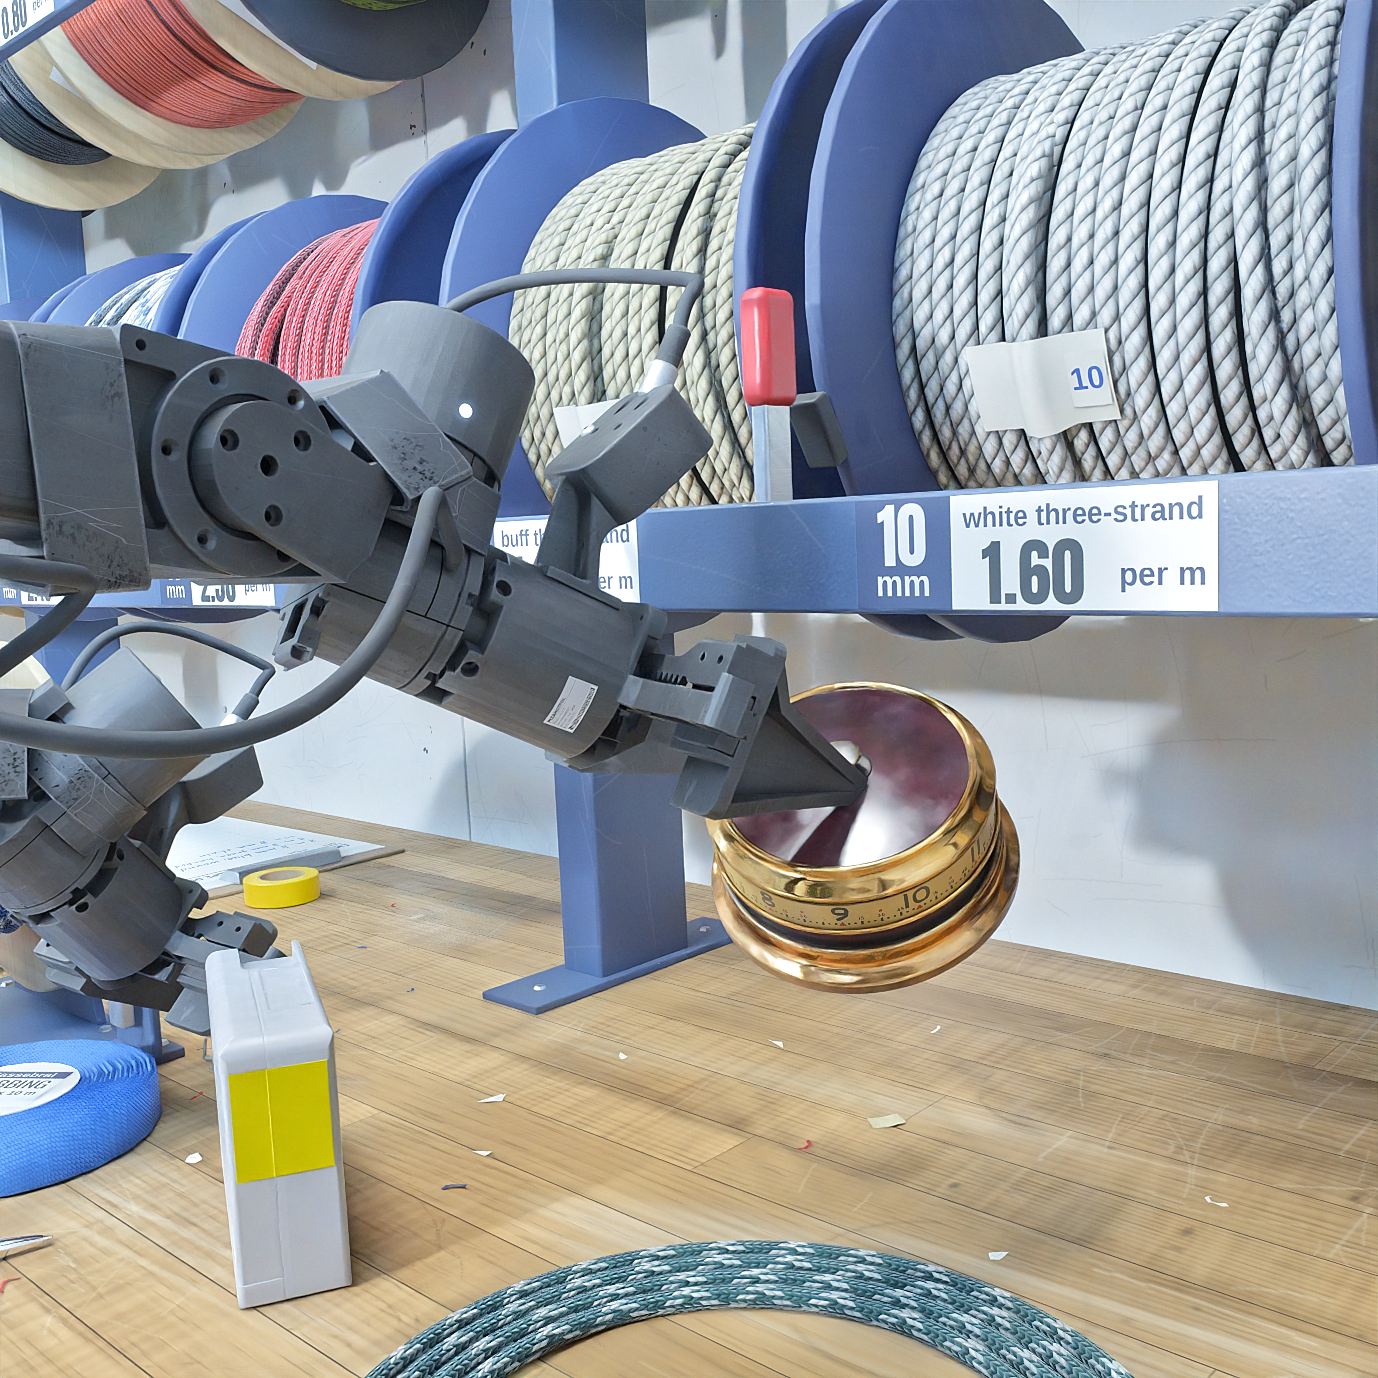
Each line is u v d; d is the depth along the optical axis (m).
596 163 0.789
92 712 0.605
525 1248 0.550
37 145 1.280
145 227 1.583
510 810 1.257
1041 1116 0.650
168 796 0.683
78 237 1.383
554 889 1.109
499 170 0.739
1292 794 0.784
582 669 0.463
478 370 0.451
